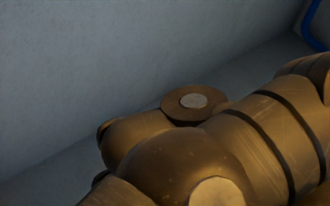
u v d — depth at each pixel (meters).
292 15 1.985
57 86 1.306
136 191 0.115
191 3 1.470
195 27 1.568
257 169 0.121
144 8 1.340
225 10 1.622
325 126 0.127
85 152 1.523
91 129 1.544
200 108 0.180
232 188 0.117
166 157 0.118
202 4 1.512
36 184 1.430
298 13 1.993
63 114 1.401
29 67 1.193
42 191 1.421
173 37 1.521
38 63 1.205
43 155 1.463
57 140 1.461
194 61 1.700
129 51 1.418
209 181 0.115
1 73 1.146
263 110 0.127
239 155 0.122
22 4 1.059
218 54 1.782
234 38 1.785
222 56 1.812
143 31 1.402
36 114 1.322
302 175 0.126
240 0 1.645
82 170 1.485
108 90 1.472
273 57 1.936
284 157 0.123
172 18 1.454
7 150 1.338
